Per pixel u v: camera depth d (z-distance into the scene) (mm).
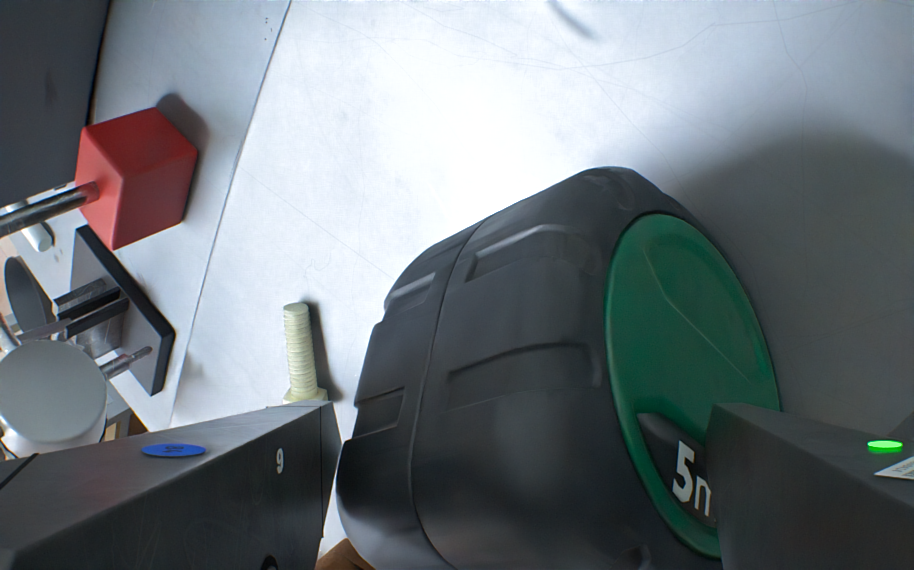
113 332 531
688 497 122
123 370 343
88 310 501
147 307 518
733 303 155
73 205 396
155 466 72
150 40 424
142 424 2427
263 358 287
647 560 110
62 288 611
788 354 170
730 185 165
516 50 183
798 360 169
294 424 108
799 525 80
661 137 170
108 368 336
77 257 546
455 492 107
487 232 135
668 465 120
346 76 216
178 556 67
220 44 389
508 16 181
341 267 245
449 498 108
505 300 117
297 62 225
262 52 373
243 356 295
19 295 2001
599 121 178
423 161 212
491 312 119
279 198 250
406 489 115
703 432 129
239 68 387
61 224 572
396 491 116
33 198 593
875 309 154
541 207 127
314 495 117
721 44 154
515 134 192
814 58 144
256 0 363
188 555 70
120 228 415
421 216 219
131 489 62
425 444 114
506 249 127
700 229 153
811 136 150
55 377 312
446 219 214
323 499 123
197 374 321
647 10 161
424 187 215
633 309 124
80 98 471
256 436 93
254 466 90
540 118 186
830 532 70
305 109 230
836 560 68
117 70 454
